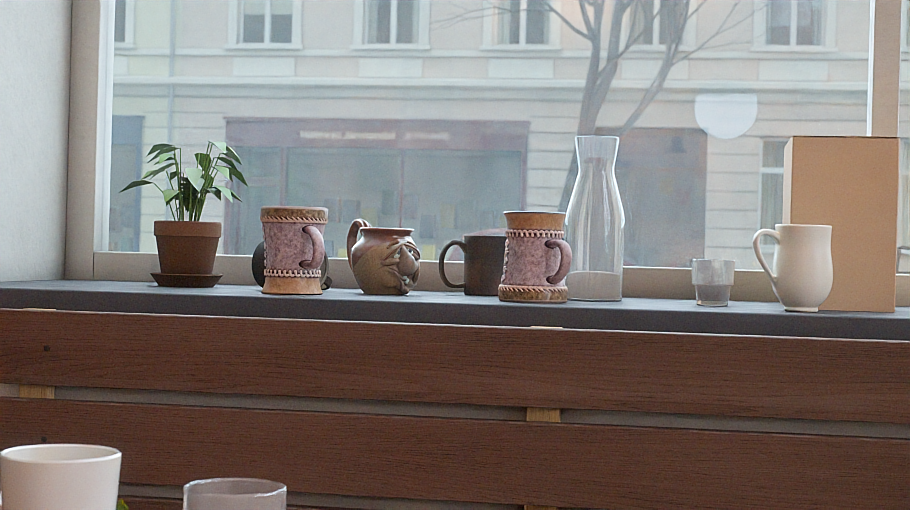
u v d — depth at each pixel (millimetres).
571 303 2051
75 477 1203
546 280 2027
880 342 1815
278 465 1939
